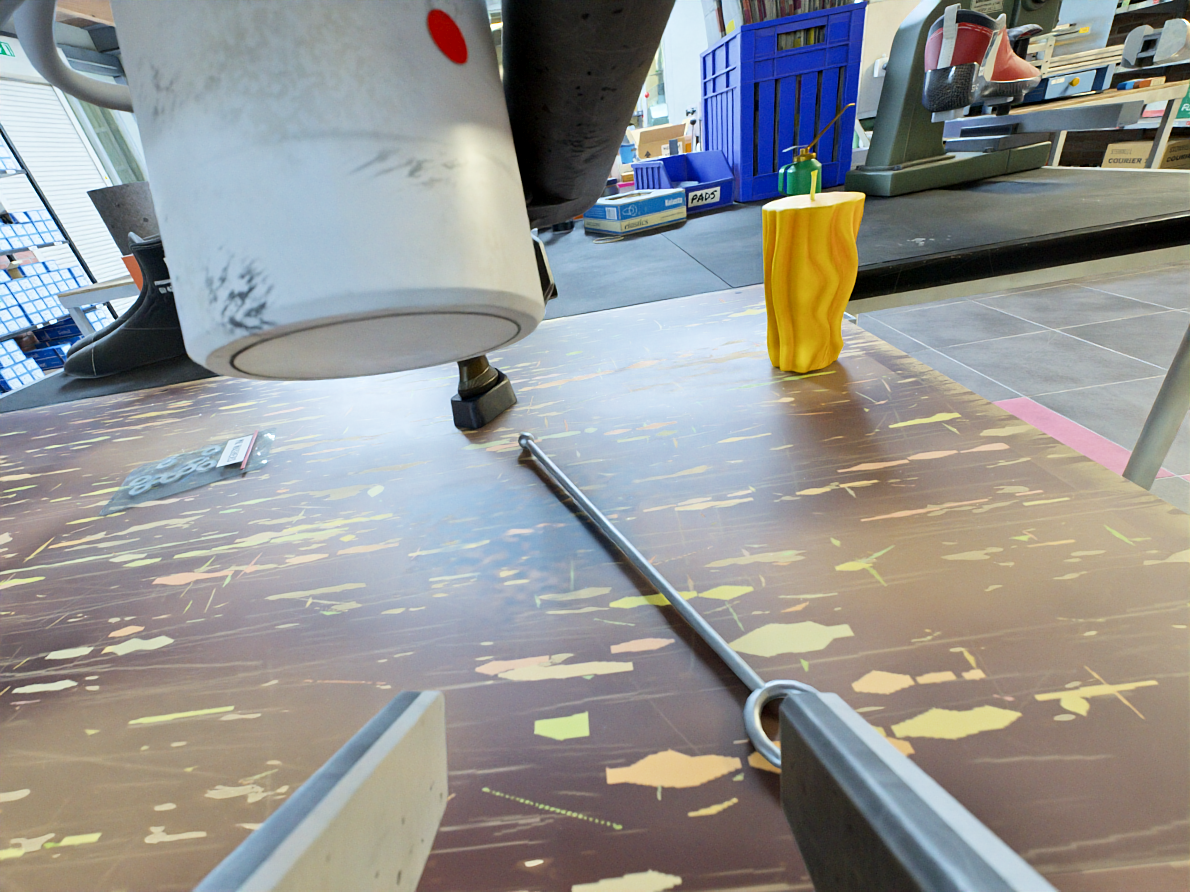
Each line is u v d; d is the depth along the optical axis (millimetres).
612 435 386
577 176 141
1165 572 211
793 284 388
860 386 389
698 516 289
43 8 108
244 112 69
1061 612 204
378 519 339
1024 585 217
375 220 72
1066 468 275
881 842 52
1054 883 137
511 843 166
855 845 58
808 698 82
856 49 1234
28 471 515
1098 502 250
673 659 214
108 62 5590
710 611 232
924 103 807
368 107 72
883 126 1121
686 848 157
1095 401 1682
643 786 174
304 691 230
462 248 79
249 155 70
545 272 281
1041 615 204
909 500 273
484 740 197
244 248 71
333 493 378
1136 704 171
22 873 182
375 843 63
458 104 81
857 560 243
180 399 643
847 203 353
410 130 75
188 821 188
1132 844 141
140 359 864
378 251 72
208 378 745
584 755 186
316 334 81
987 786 158
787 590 235
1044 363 1947
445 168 78
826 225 356
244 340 77
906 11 2853
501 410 451
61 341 4154
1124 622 196
